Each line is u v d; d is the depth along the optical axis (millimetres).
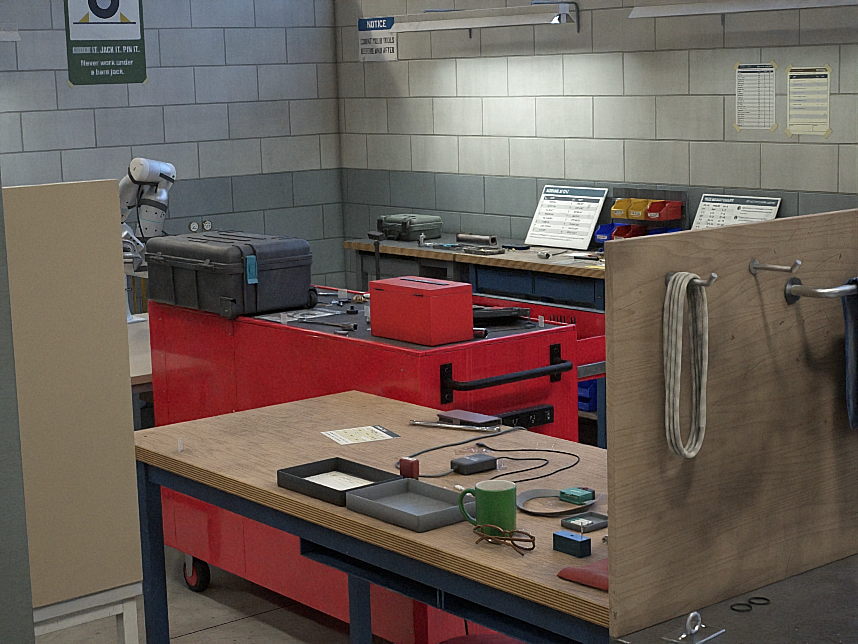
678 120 7117
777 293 2594
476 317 4610
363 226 9091
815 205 6584
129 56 8258
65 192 2984
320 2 8983
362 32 8864
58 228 2982
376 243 6661
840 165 6462
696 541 2530
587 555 2846
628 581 2437
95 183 3022
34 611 3039
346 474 3459
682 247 2435
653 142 7252
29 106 7938
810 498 2709
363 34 8859
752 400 2582
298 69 8936
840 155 6456
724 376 2531
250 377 4909
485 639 3770
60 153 8071
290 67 8901
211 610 5286
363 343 4414
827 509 2744
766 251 2565
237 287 4909
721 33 6862
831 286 2684
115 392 3097
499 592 2876
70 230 2998
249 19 8698
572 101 7631
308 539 3357
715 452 2537
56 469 3031
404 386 4290
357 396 4301
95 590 3114
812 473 2706
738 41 6794
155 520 3920
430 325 4321
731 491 2573
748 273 2542
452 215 8450
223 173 8696
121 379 3102
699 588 2547
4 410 1982
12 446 1994
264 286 4973
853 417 2660
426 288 4335
